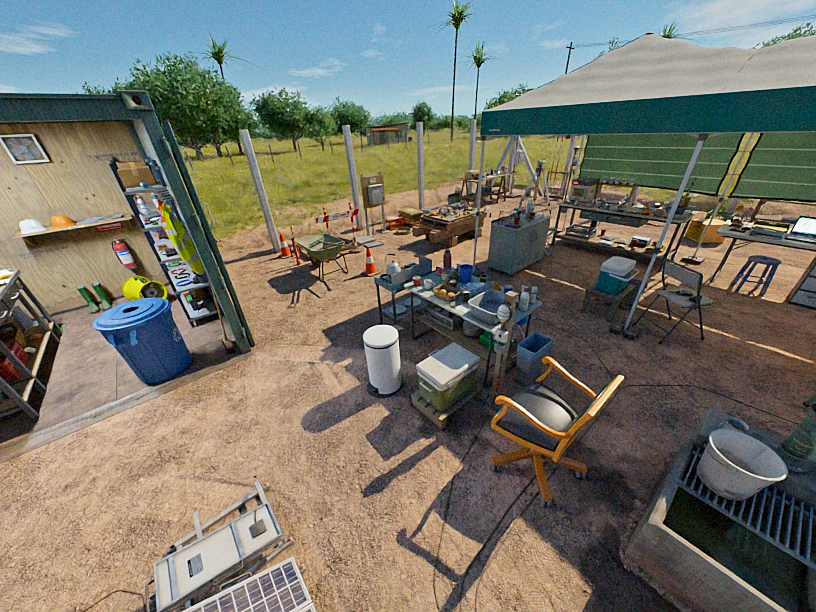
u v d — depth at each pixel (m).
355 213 5.820
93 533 1.940
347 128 6.267
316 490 2.112
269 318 4.090
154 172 3.829
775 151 4.005
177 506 2.059
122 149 4.202
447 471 2.187
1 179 3.657
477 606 1.571
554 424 1.871
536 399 2.028
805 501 1.557
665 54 3.051
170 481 2.211
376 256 5.879
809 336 3.292
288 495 2.089
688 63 2.799
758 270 4.680
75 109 2.042
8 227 3.825
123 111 2.182
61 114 2.013
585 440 2.350
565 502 1.977
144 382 3.061
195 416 2.714
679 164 4.741
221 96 27.644
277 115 34.260
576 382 1.983
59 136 3.814
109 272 4.593
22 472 2.323
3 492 2.195
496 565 1.712
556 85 3.532
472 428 2.484
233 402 2.836
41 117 1.966
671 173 4.848
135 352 2.866
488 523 1.893
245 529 1.747
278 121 34.630
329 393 2.882
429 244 6.336
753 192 4.276
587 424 2.471
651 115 2.636
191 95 23.546
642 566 1.648
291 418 2.650
